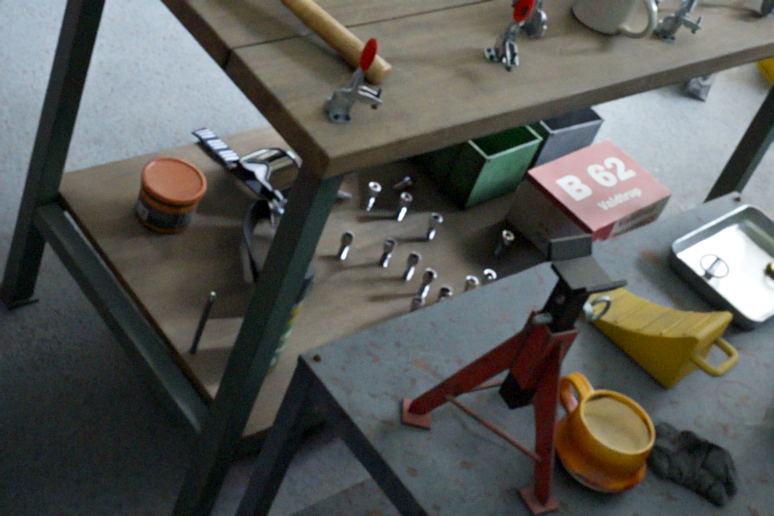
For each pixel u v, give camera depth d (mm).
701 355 1916
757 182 3373
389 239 2327
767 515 1778
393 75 1763
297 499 2228
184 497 2039
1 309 2337
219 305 2159
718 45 2096
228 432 1937
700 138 3446
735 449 1853
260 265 2256
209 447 1964
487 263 2438
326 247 2339
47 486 2102
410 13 1892
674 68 2008
